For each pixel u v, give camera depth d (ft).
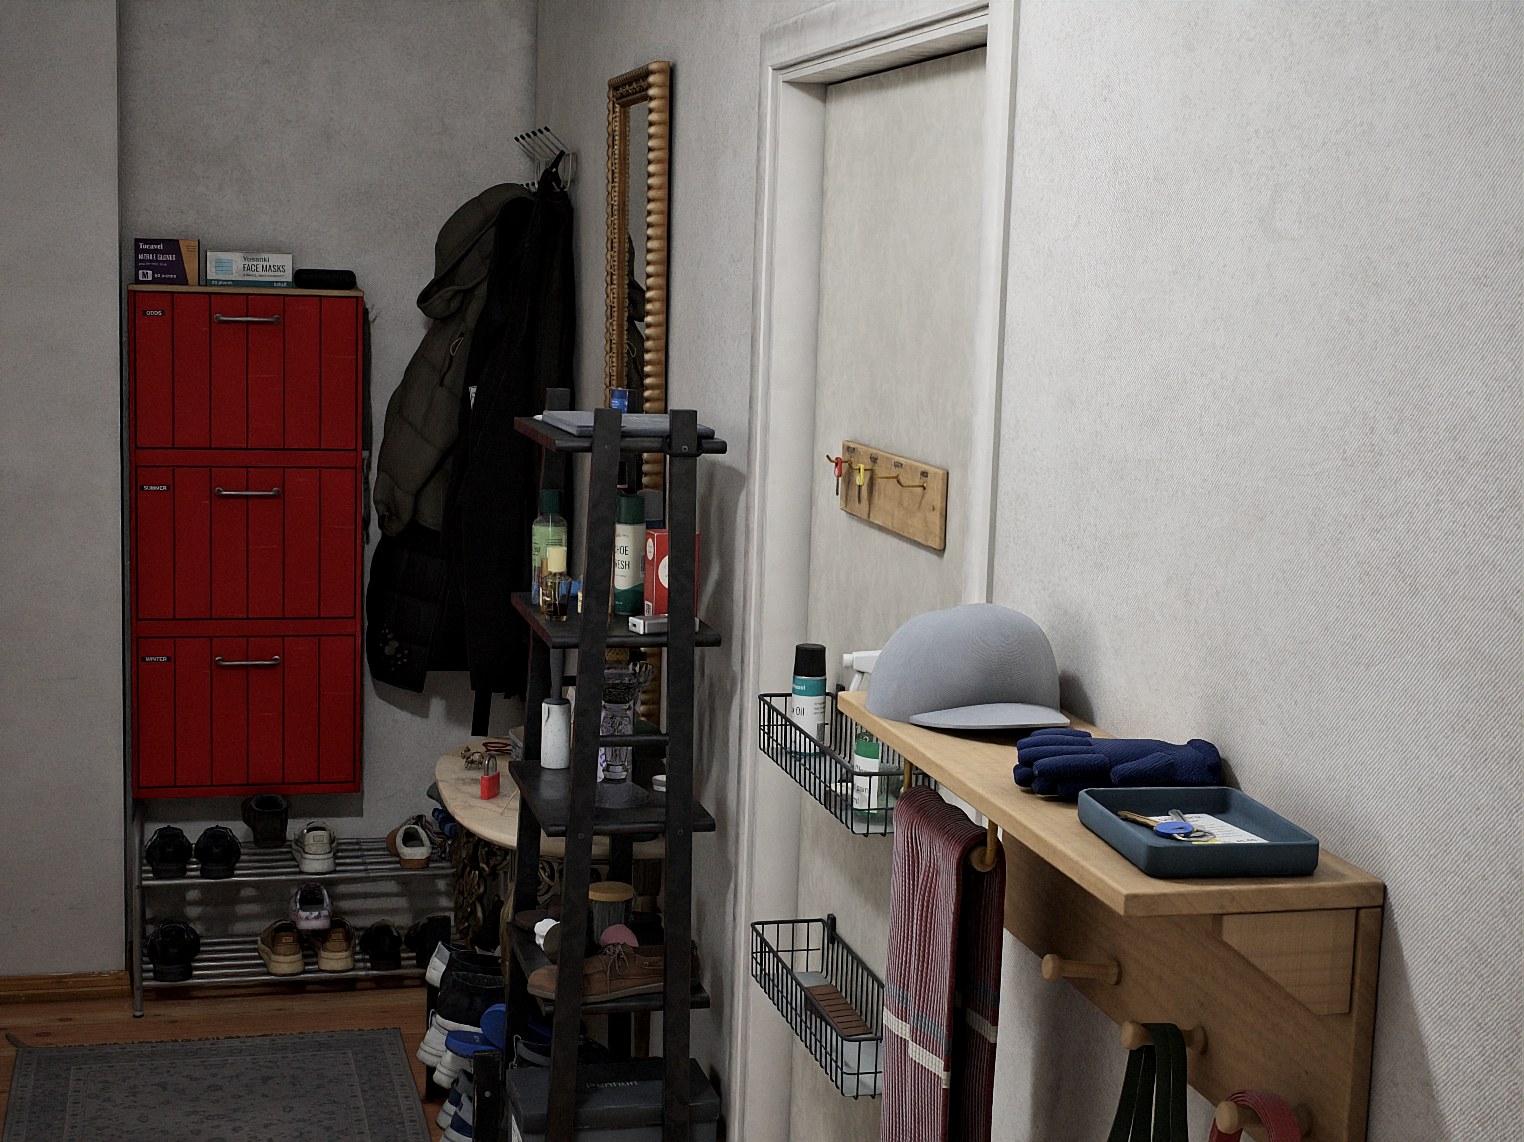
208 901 17.235
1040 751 5.461
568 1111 10.394
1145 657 6.042
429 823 17.230
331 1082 14.810
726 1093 10.897
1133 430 6.114
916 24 7.856
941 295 8.329
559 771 11.338
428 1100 14.592
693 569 10.162
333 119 16.614
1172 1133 5.467
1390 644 4.798
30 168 15.455
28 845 16.125
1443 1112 4.600
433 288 16.354
